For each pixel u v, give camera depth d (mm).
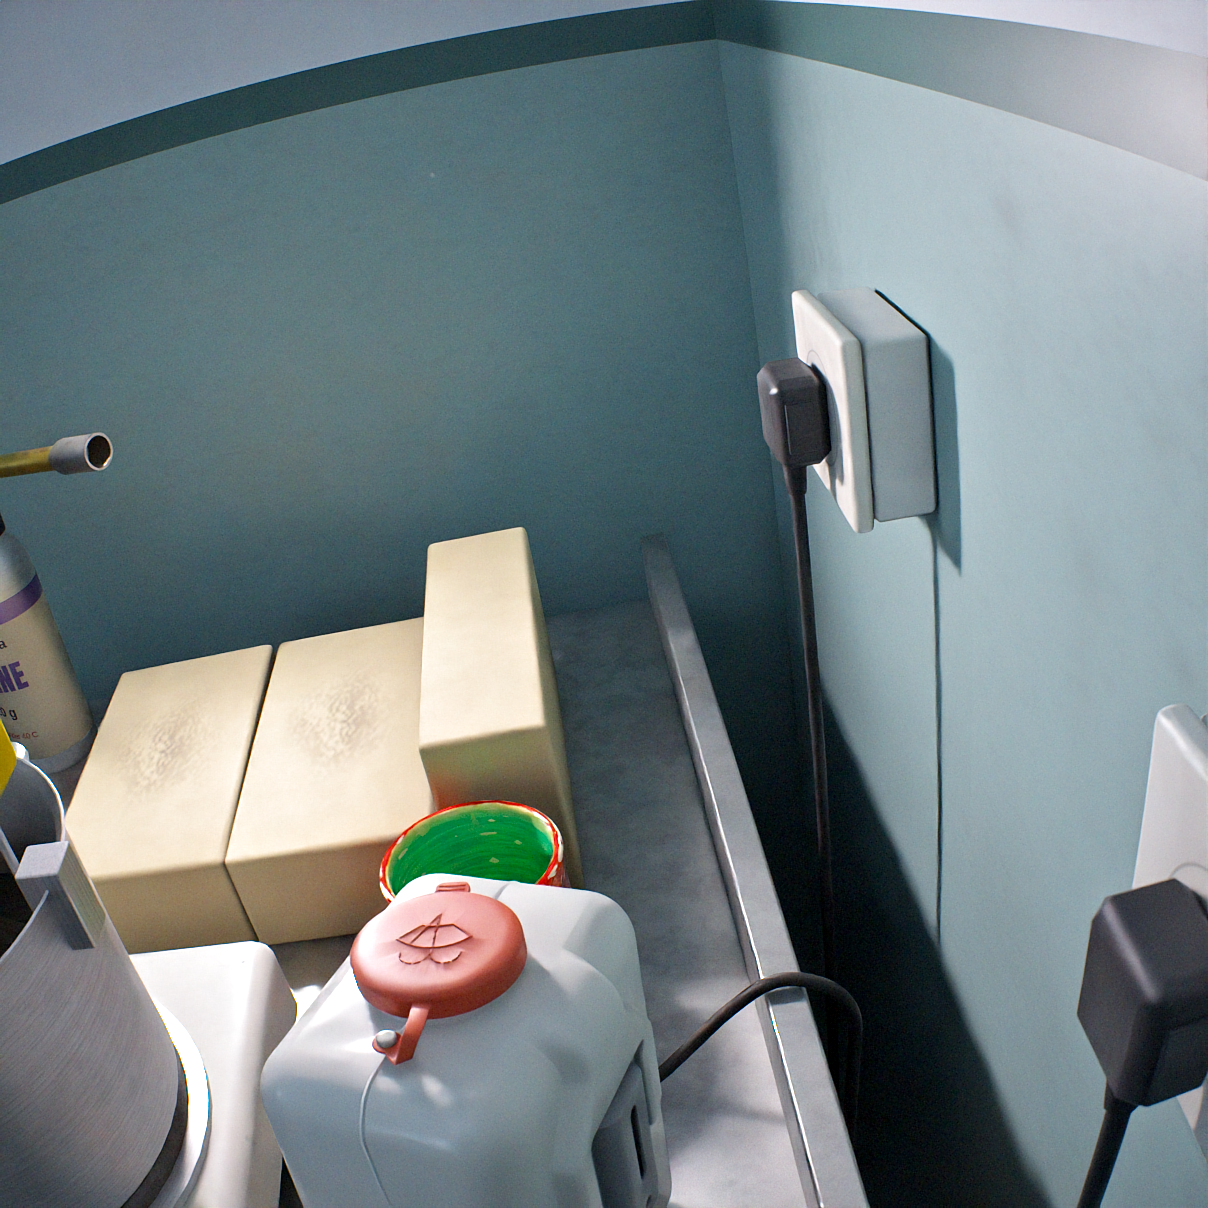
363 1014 355
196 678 783
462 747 589
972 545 468
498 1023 346
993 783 492
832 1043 706
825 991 500
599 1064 351
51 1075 361
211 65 736
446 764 593
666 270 842
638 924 621
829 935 660
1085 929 400
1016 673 440
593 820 701
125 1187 392
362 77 754
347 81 754
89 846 635
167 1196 411
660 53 767
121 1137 393
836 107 521
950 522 491
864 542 658
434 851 587
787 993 499
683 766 732
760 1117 501
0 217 763
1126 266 284
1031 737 434
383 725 701
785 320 754
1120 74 255
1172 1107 326
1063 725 398
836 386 483
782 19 575
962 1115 622
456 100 770
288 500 896
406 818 622
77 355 822
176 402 850
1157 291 270
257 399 856
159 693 773
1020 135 329
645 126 791
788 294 727
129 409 848
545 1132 332
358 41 742
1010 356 384
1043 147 315
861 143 497
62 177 757
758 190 748
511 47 755
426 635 682
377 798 641
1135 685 332
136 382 838
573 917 391
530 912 395
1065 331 334
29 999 354
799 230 658
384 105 766
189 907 624
